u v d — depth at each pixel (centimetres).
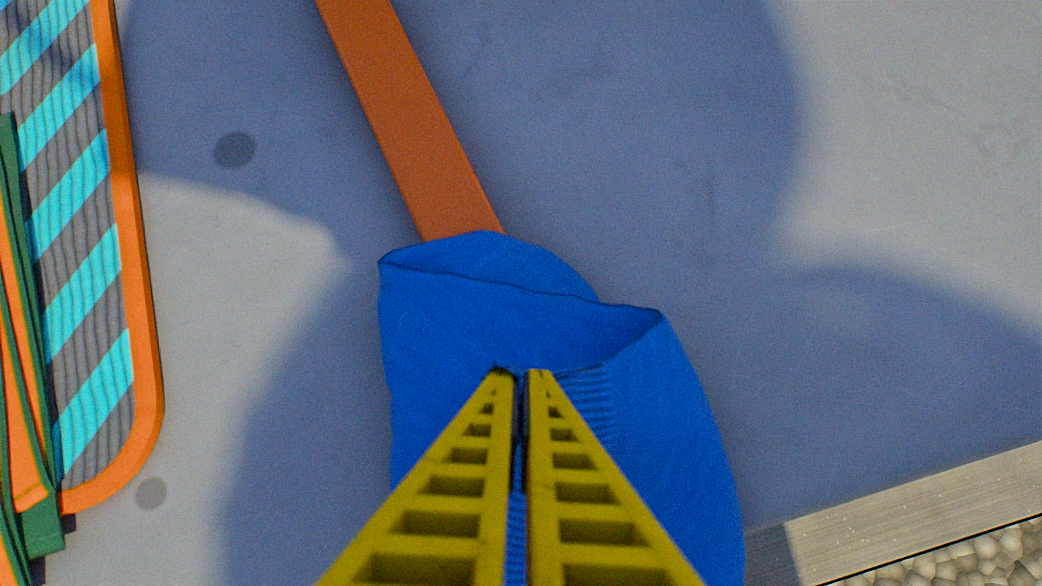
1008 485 85.7
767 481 17.0
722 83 20.8
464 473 9.0
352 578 6.8
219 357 18.8
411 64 20.2
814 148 20.0
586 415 14.2
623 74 21.1
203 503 17.5
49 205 20.1
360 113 21.1
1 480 16.8
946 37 21.0
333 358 18.6
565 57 21.5
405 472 16.1
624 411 14.6
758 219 19.3
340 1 21.1
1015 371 17.6
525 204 19.8
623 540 8.1
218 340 18.9
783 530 85.2
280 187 20.4
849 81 20.6
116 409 18.0
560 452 9.8
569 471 9.2
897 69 20.7
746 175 19.8
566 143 20.4
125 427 17.8
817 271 18.7
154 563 17.1
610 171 20.0
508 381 12.5
